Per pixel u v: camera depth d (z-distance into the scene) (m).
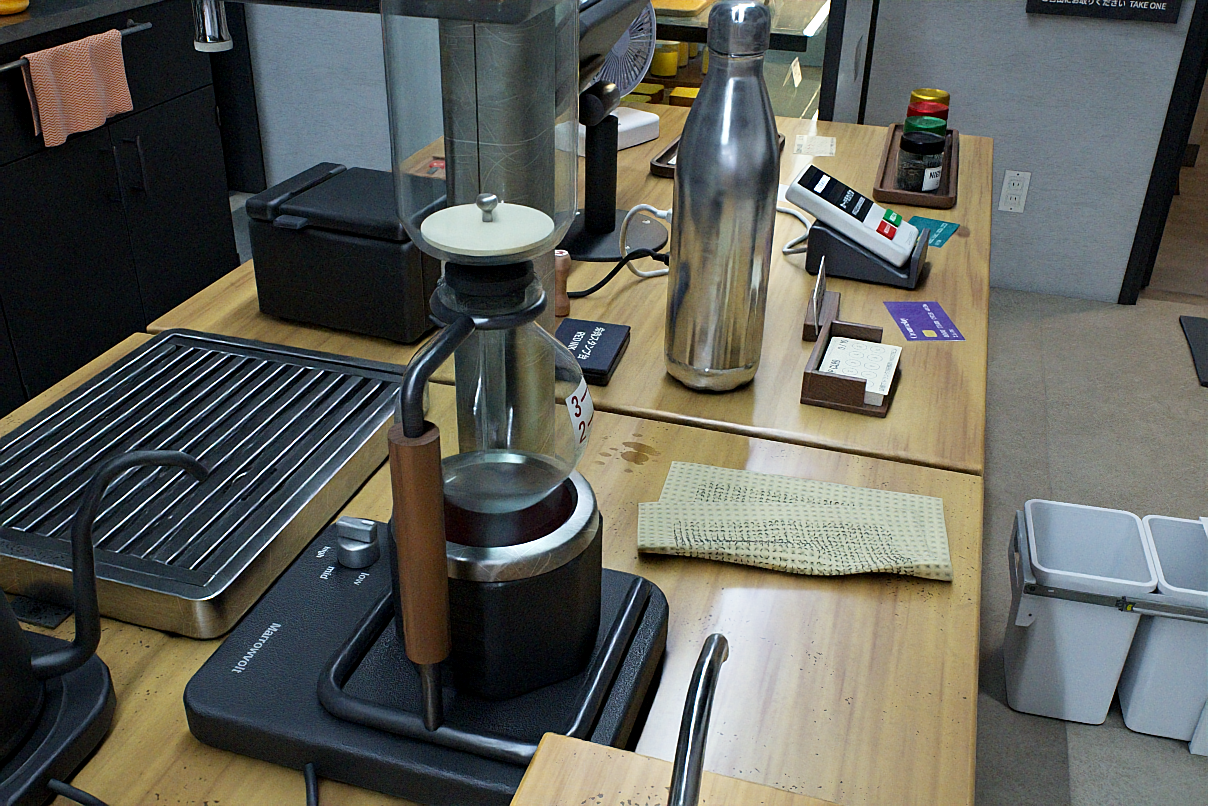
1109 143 3.152
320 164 1.073
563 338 0.986
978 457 0.859
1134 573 1.809
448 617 0.521
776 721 0.617
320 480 0.752
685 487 0.808
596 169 1.193
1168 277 3.527
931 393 0.946
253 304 1.072
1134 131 3.119
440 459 0.481
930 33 3.159
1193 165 4.527
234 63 3.814
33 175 2.288
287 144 3.937
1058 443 2.637
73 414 0.825
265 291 1.023
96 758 0.584
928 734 0.611
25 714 0.560
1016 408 2.779
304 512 0.729
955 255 1.217
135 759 0.584
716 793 0.458
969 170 1.478
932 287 1.140
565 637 0.583
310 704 0.579
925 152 1.336
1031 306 3.313
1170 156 3.121
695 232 0.866
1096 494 2.453
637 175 1.433
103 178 2.482
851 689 0.639
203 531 0.707
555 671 0.591
